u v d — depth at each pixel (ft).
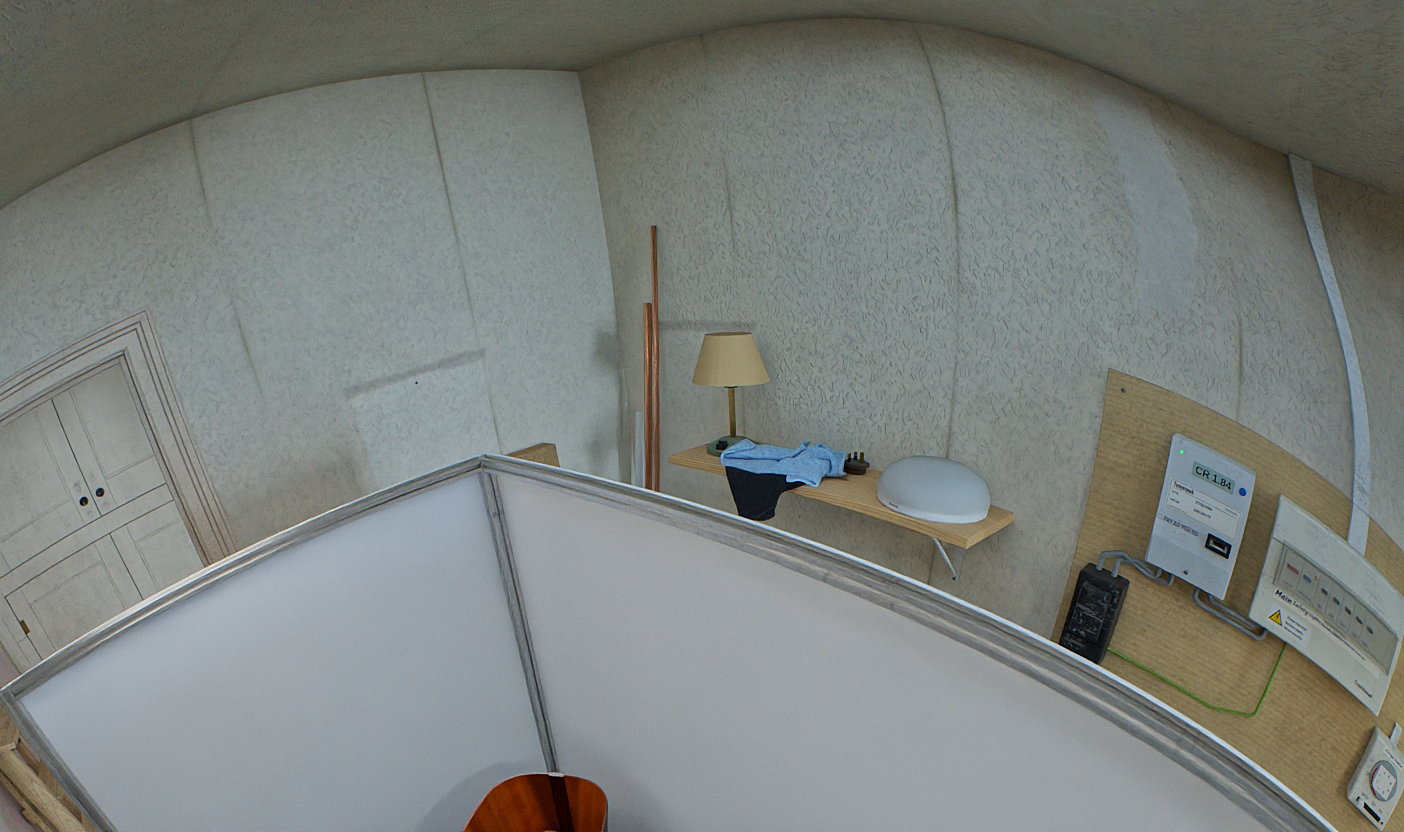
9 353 2.315
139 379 3.005
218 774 2.880
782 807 2.393
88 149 1.461
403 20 1.456
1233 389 1.592
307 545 2.554
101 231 2.176
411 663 3.211
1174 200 0.946
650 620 2.468
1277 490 1.672
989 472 3.214
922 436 3.437
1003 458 3.080
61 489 6.204
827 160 2.501
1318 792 2.158
